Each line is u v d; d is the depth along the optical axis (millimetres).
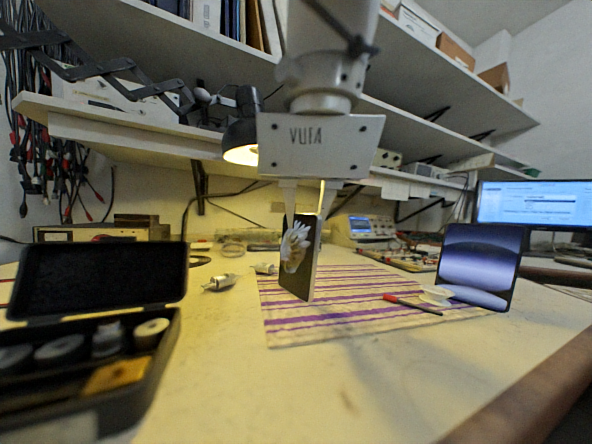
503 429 99
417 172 703
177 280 180
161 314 159
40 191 426
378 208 1094
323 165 181
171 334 130
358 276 346
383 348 156
